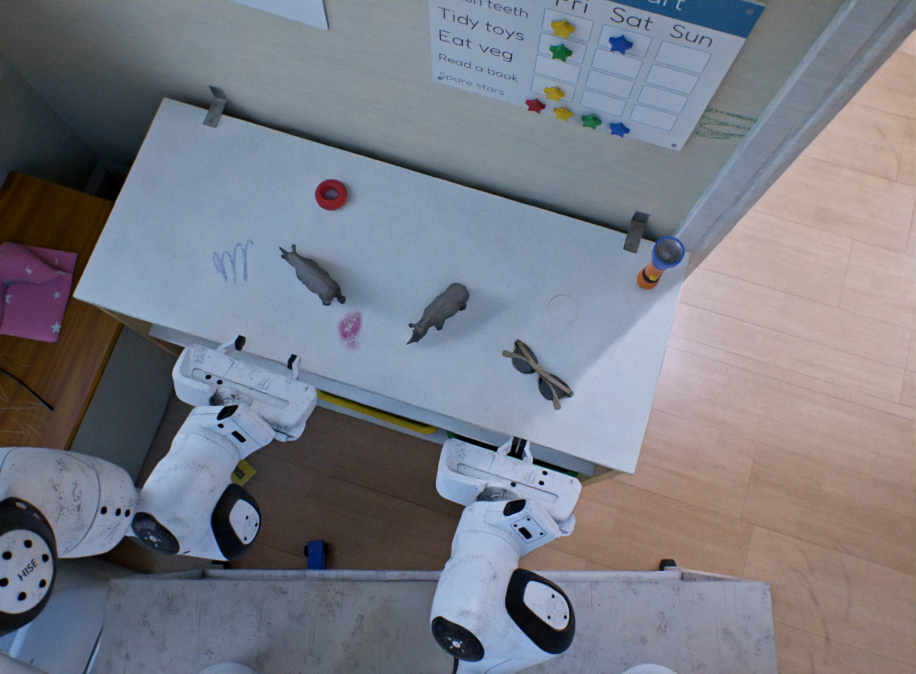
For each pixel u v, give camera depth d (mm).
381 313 1254
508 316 1254
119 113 1560
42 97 1608
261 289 1262
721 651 1178
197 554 992
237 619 1184
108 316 1456
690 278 1927
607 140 1091
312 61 1137
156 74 1339
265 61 1180
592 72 948
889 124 2037
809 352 1882
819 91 834
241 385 1074
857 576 1754
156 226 1288
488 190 1366
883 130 2032
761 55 836
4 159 1554
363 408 1624
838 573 1756
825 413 1846
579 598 1196
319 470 1803
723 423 1838
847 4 722
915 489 1803
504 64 989
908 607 1739
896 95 2058
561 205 1332
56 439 1399
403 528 1773
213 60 1228
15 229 1498
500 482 1043
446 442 1075
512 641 898
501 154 1226
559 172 1223
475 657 887
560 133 1113
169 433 1822
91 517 786
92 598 1455
